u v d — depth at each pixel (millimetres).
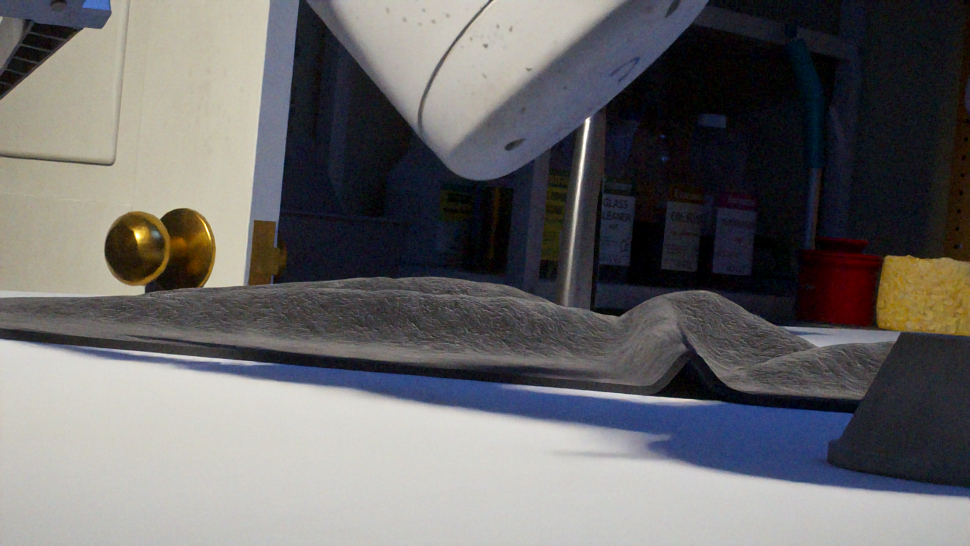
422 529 470
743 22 2987
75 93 1674
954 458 679
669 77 3454
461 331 1067
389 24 604
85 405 670
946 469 676
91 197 1668
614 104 3438
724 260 3105
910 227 3189
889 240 3210
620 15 587
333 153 2887
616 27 588
